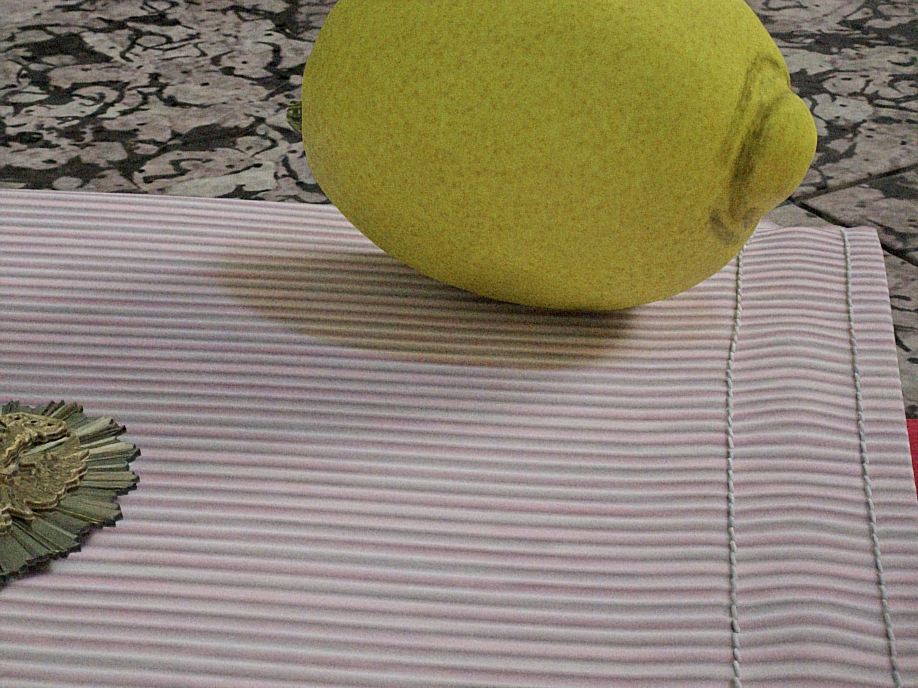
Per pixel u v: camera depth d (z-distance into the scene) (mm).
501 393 457
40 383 461
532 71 446
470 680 373
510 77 447
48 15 689
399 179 461
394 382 461
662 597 393
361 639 383
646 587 396
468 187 453
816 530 407
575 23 447
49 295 496
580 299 469
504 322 485
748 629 382
